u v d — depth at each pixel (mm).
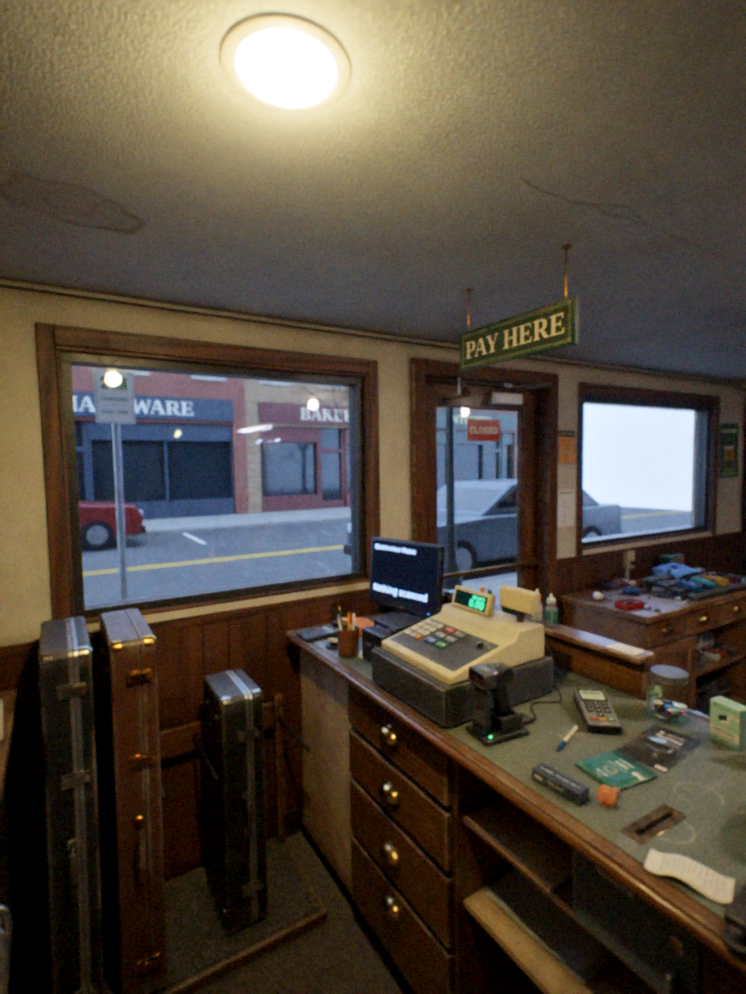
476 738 1289
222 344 2027
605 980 1150
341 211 1233
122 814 1500
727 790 1083
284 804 2181
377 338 2398
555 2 692
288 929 1787
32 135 951
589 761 1172
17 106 877
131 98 857
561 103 881
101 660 1784
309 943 1780
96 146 982
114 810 1544
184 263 1534
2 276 1632
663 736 1290
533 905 1322
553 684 1596
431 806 1389
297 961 1718
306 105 866
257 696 1759
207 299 1862
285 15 700
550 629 1715
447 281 1710
